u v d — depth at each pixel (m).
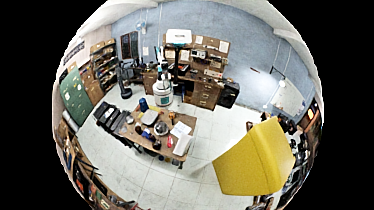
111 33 1.643
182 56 2.326
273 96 2.192
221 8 0.952
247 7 0.485
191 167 1.535
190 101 2.612
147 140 0.981
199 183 1.311
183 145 0.884
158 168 1.445
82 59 0.961
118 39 1.952
